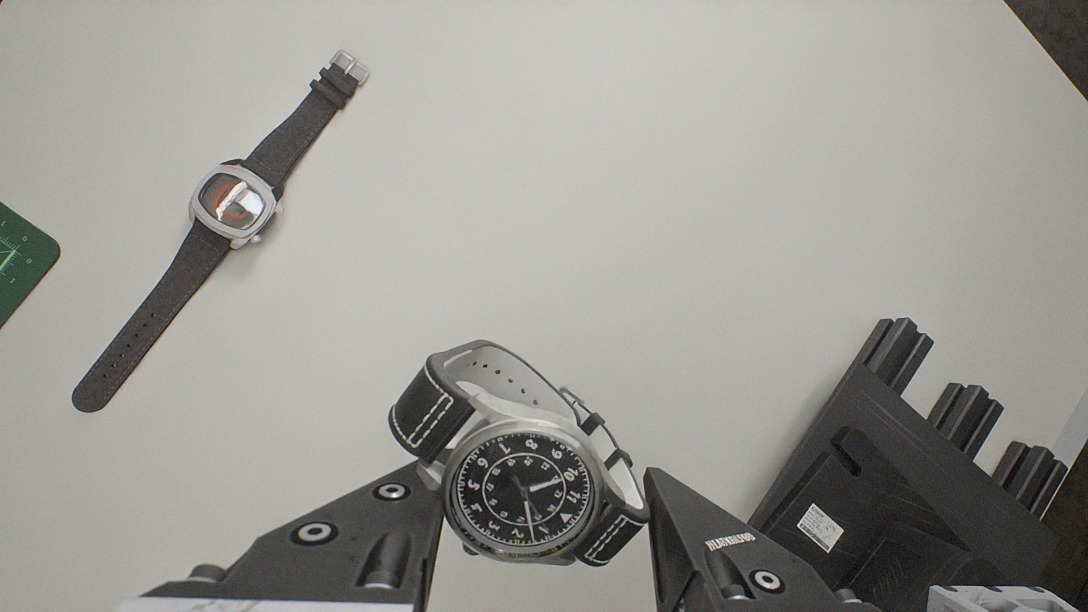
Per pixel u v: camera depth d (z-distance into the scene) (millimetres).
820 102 388
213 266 295
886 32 400
